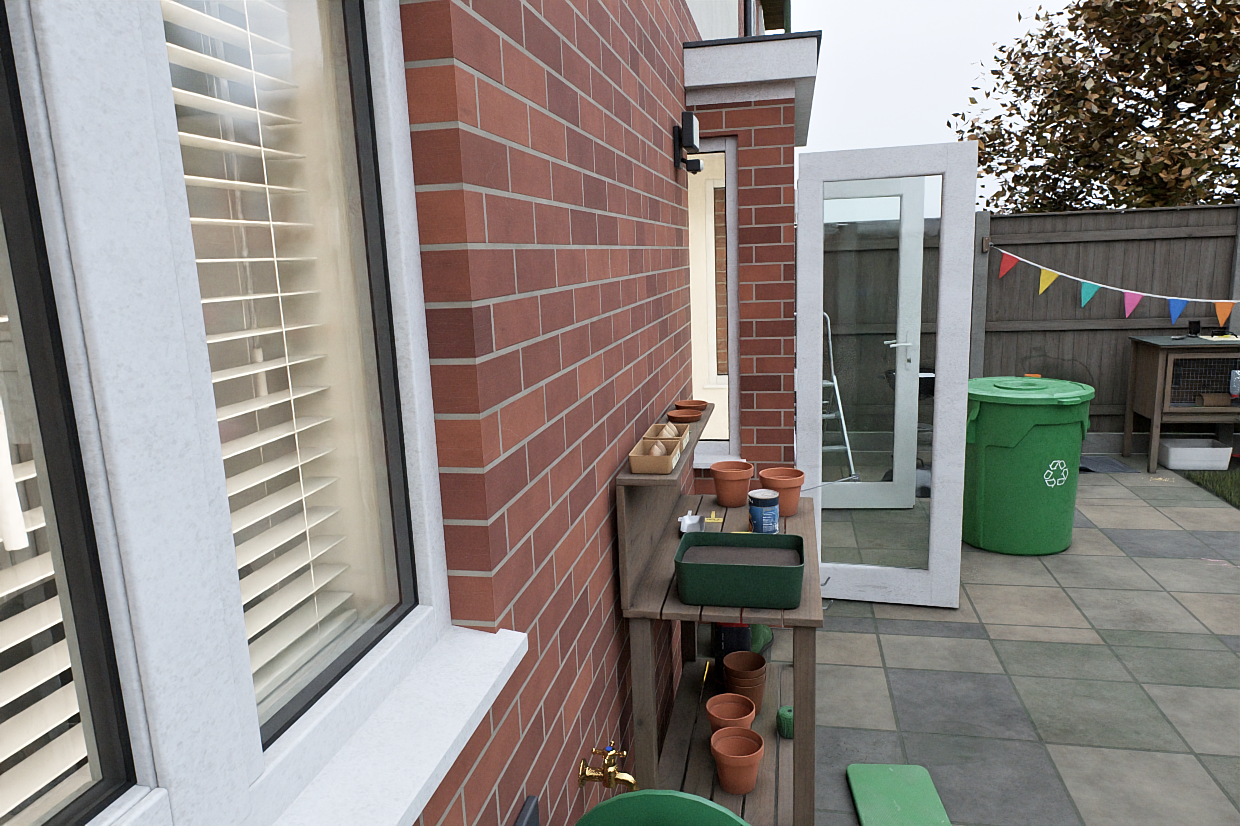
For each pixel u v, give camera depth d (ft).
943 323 11.497
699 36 12.235
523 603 4.236
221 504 2.307
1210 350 18.117
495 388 3.832
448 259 3.530
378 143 3.313
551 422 4.725
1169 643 10.988
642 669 6.431
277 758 2.576
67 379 1.870
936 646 11.155
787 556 6.577
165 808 2.040
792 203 10.692
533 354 4.395
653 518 7.413
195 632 2.142
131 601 1.963
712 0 14.219
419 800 2.757
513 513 4.082
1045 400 13.450
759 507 7.789
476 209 3.600
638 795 4.043
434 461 3.682
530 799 4.242
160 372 2.023
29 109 1.758
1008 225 20.249
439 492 3.735
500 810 3.904
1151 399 18.971
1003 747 8.876
